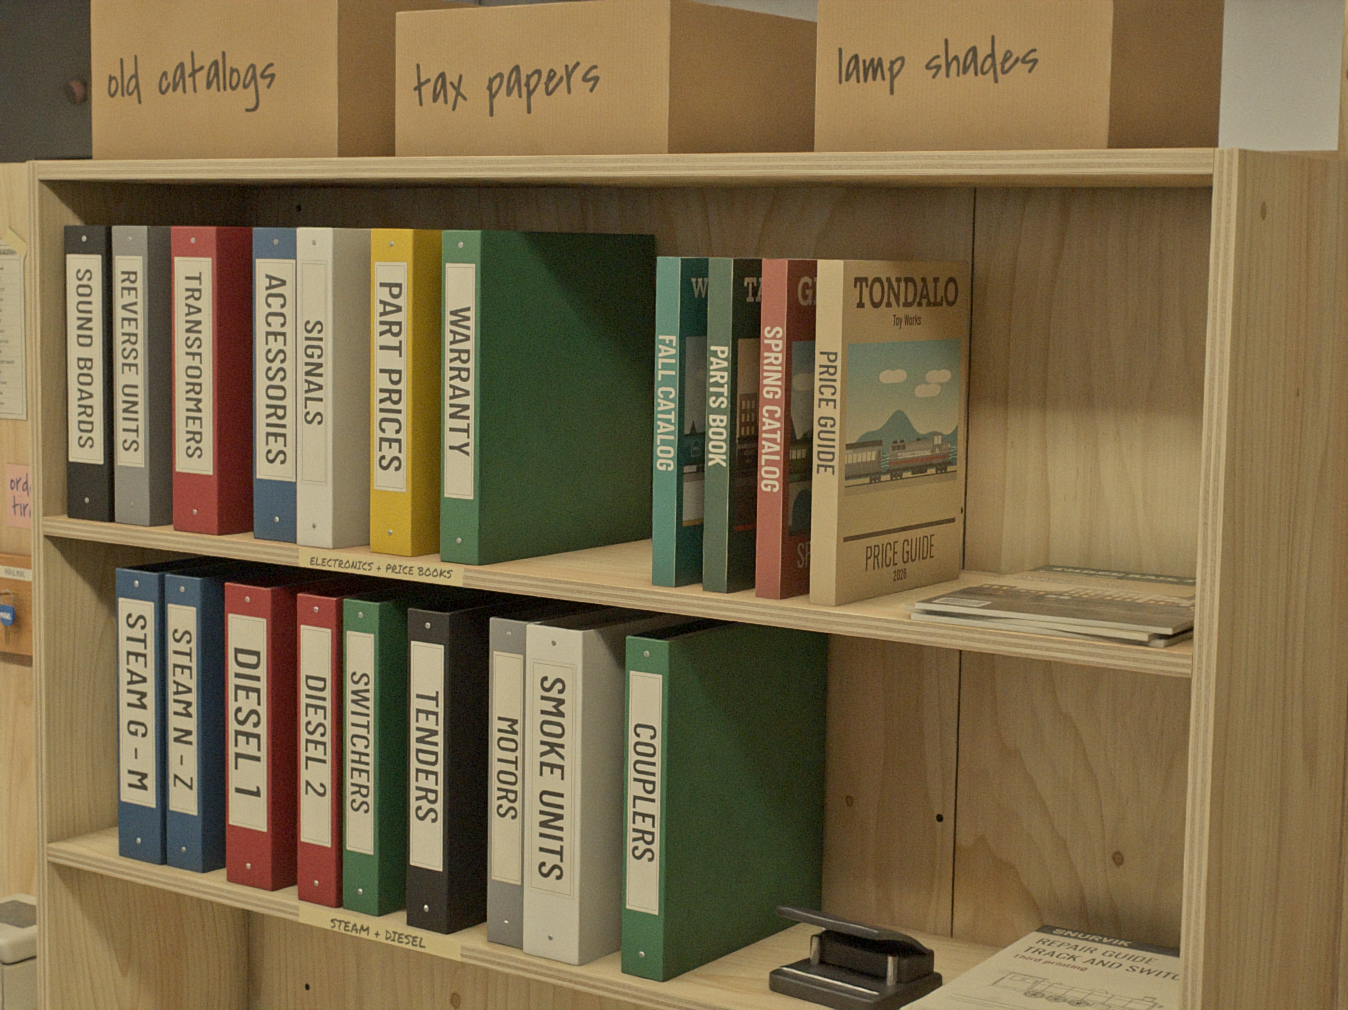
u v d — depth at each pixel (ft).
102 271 7.529
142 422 7.497
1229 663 5.497
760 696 6.807
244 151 7.229
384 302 6.880
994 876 6.889
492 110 6.648
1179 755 6.521
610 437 7.224
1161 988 6.151
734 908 6.779
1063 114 5.701
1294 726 5.901
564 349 6.997
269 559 7.167
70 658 7.905
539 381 6.909
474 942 6.849
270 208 8.351
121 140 7.513
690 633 6.687
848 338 6.040
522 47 6.568
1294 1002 6.065
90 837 7.974
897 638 5.914
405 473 6.888
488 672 6.972
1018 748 6.808
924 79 5.927
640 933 6.528
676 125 6.341
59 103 26.811
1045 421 6.673
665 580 6.395
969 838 6.927
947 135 5.900
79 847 7.841
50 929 7.925
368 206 8.082
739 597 6.224
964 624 5.812
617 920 6.774
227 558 8.037
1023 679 6.781
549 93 6.527
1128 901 6.647
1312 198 5.711
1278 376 5.615
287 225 8.310
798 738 7.005
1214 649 5.428
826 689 7.120
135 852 7.687
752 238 7.191
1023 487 6.730
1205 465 5.404
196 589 7.439
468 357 6.696
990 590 6.092
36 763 7.877
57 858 7.855
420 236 6.829
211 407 7.292
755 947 6.847
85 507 7.669
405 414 6.869
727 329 6.211
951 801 6.951
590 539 7.179
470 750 6.932
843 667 7.129
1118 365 6.530
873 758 7.095
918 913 7.048
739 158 6.067
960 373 6.562
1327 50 18.346
